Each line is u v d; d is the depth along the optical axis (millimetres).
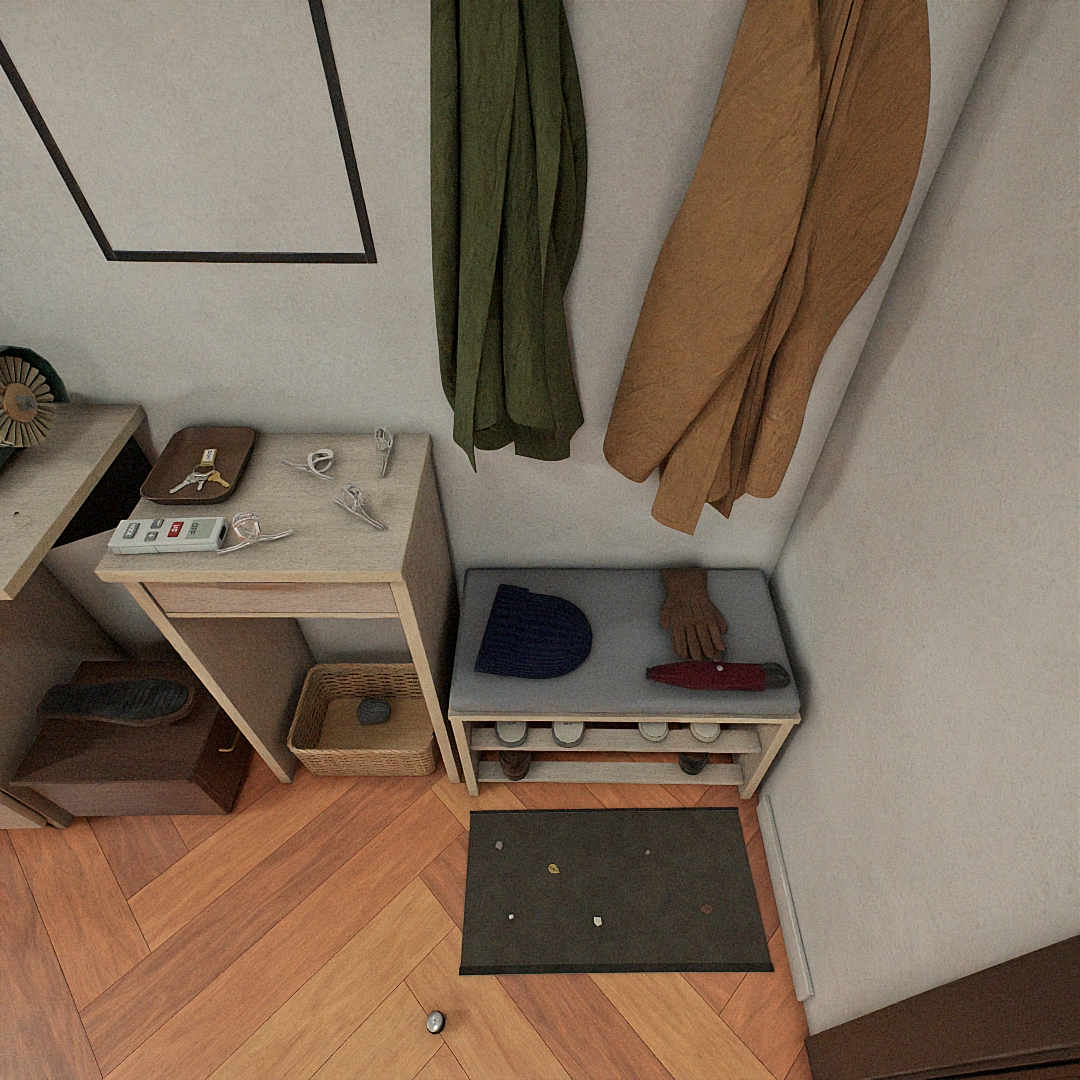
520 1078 1194
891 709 922
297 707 1517
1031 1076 673
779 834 1380
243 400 1098
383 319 983
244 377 1064
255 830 1488
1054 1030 621
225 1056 1224
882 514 945
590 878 1405
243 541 960
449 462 1192
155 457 1195
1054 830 631
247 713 1332
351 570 931
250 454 1097
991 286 720
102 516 1081
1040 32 661
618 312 968
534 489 1240
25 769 1324
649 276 927
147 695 1347
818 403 1085
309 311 976
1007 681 691
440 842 1463
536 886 1396
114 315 988
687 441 978
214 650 1203
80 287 957
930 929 836
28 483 974
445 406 1099
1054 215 634
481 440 1092
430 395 1083
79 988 1300
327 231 889
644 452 1021
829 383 1056
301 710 1524
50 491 962
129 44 746
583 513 1287
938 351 814
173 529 955
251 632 1346
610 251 902
